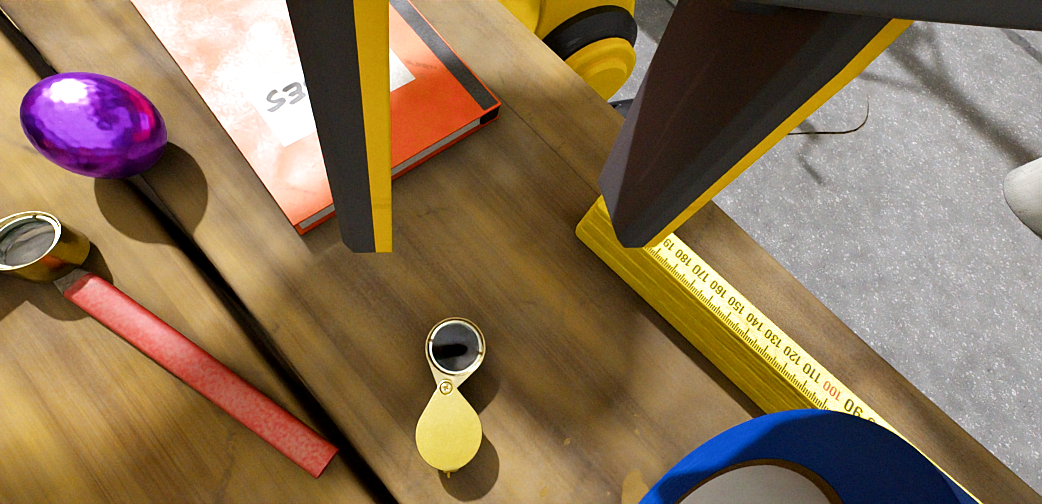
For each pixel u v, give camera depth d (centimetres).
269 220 20.6
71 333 17.9
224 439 17.3
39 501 15.9
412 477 17.8
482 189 22.8
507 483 18.2
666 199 8.0
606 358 20.6
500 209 22.6
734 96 6.2
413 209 21.9
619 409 19.9
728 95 6.3
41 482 16.1
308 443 17.0
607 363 20.6
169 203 20.3
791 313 22.9
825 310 23.2
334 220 21.1
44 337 17.7
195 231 20.0
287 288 19.7
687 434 19.9
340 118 5.1
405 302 20.2
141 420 17.1
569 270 21.9
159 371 17.8
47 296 18.2
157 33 21.8
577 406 19.7
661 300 20.8
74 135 16.9
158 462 16.8
